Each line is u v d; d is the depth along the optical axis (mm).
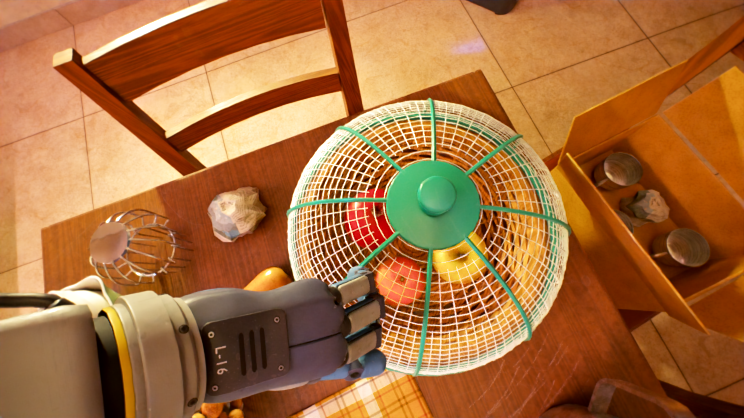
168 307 143
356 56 1461
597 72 1334
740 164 550
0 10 1509
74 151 1458
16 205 1408
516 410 392
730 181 567
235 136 1403
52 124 1511
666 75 541
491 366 407
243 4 448
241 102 591
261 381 160
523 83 1350
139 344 124
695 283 580
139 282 397
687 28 1352
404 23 1488
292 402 416
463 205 273
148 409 120
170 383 125
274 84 593
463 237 267
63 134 1489
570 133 552
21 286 1301
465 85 520
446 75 1393
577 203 607
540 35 1406
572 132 552
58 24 1644
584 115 530
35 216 1384
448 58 1416
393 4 1524
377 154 456
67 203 1388
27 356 108
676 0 1394
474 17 1463
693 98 575
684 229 638
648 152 671
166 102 1486
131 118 515
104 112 1503
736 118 537
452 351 347
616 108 553
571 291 423
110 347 123
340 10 481
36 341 110
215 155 1387
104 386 116
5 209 1407
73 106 1529
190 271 476
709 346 1033
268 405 418
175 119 1456
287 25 489
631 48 1350
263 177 508
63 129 1497
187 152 650
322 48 1490
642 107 585
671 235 670
